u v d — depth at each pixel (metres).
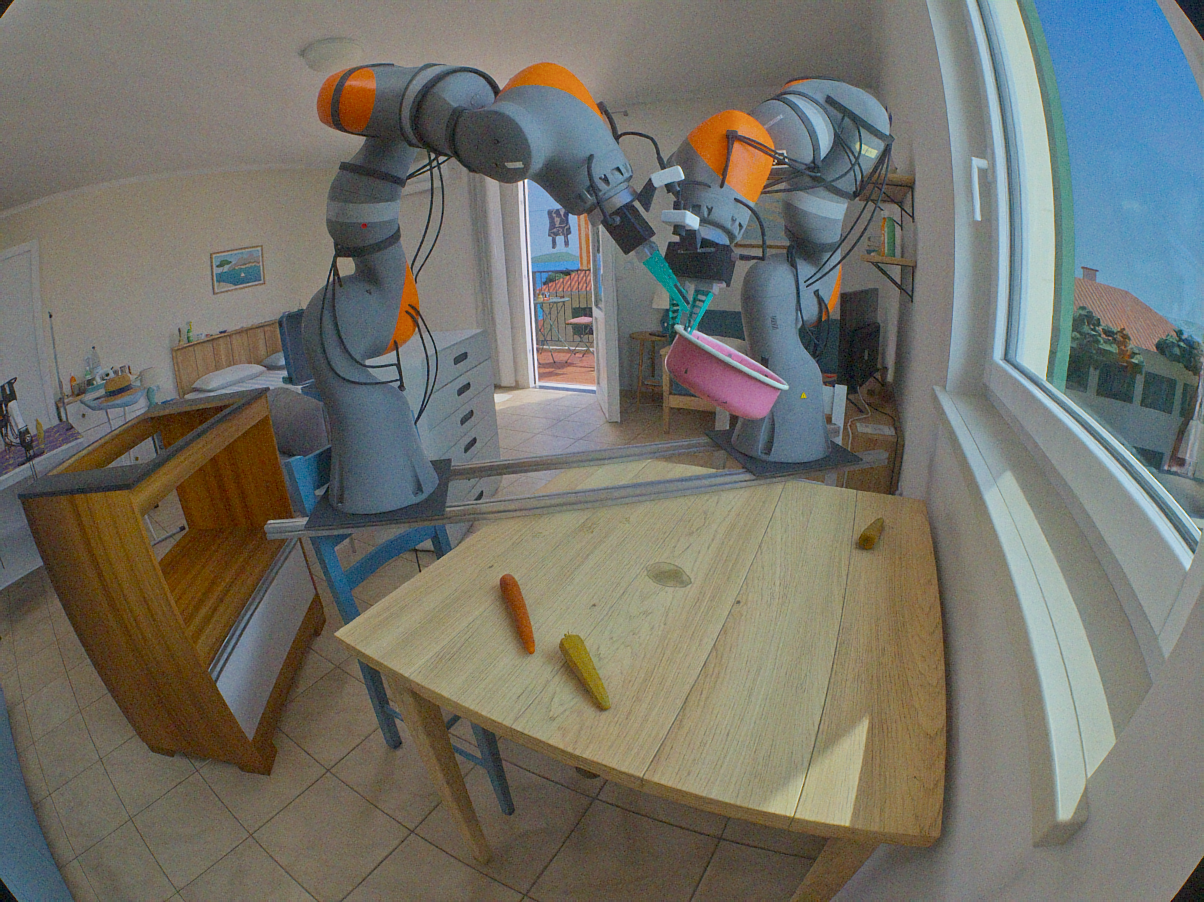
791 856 0.914
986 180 0.778
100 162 2.075
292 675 1.439
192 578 1.313
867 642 0.621
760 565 0.825
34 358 2.024
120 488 0.779
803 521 0.948
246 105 2.360
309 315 0.856
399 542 1.258
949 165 0.830
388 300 0.904
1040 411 0.551
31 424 2.064
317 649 1.668
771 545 0.879
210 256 3.727
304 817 1.000
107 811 0.744
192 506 1.589
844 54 2.271
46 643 1.319
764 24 2.051
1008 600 0.365
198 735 1.025
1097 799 0.135
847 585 0.748
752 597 0.747
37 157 1.339
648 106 3.627
